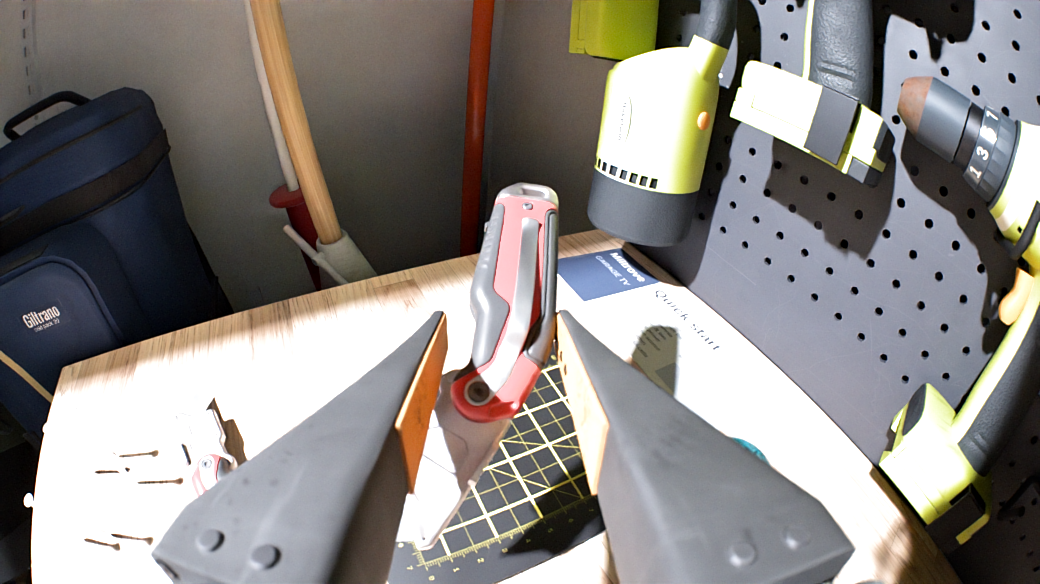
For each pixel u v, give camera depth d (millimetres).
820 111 140
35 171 151
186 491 160
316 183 311
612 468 71
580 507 186
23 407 175
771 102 171
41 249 159
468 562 160
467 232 676
